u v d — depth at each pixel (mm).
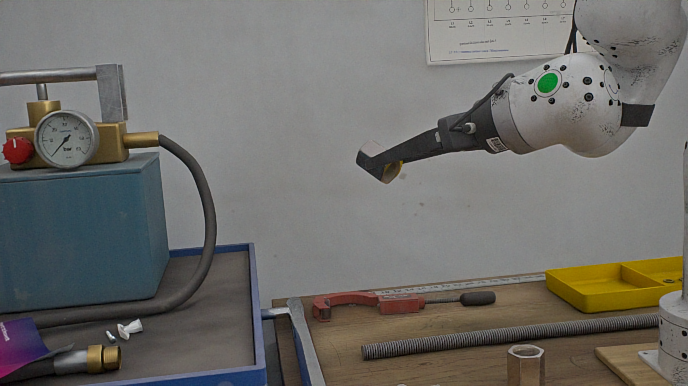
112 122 830
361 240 1188
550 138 658
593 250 1256
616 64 677
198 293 815
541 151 1211
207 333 682
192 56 1098
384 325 953
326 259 1184
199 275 777
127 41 1080
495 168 1203
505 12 1161
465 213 1208
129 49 1082
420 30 1145
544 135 656
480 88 1176
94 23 1068
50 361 592
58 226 769
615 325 877
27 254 769
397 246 1199
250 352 628
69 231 772
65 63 1071
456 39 1155
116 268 786
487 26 1161
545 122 643
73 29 1065
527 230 1230
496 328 918
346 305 1046
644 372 739
